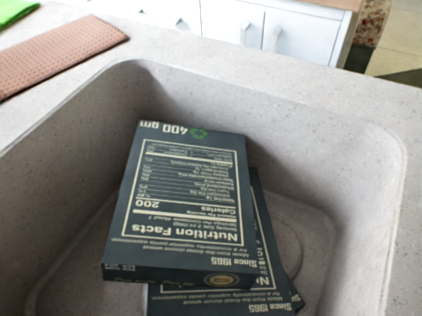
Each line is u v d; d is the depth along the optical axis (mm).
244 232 299
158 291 279
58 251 400
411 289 211
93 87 373
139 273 267
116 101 415
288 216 437
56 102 342
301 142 372
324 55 859
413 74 1813
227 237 292
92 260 403
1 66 375
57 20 460
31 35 434
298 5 795
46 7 488
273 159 414
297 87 350
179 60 388
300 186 426
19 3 484
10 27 450
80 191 404
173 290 282
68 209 394
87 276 390
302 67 374
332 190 402
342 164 367
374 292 220
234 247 286
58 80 367
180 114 436
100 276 390
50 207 367
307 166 394
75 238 419
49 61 383
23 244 348
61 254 405
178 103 423
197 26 978
